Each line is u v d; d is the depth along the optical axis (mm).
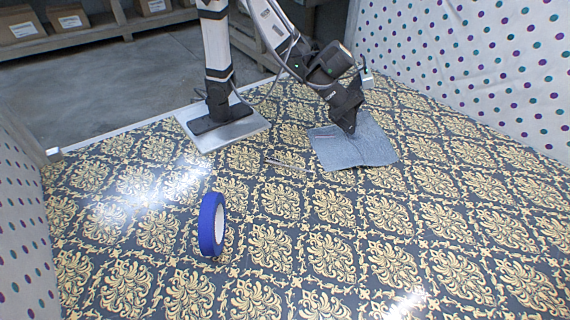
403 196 689
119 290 530
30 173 677
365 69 670
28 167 684
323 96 718
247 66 2703
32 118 2109
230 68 762
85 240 602
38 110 2182
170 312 503
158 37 3185
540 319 497
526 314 503
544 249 591
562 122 731
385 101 982
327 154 788
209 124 850
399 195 691
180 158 779
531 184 717
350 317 499
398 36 1002
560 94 712
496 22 757
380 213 654
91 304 512
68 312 503
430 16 887
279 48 650
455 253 584
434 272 556
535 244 599
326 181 722
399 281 543
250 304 513
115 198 681
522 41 729
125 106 2224
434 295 525
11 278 413
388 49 1056
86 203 671
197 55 2866
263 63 2506
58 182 716
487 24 775
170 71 2628
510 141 834
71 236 609
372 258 576
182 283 539
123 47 2994
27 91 2374
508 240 606
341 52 636
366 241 603
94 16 3137
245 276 549
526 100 774
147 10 3088
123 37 3023
